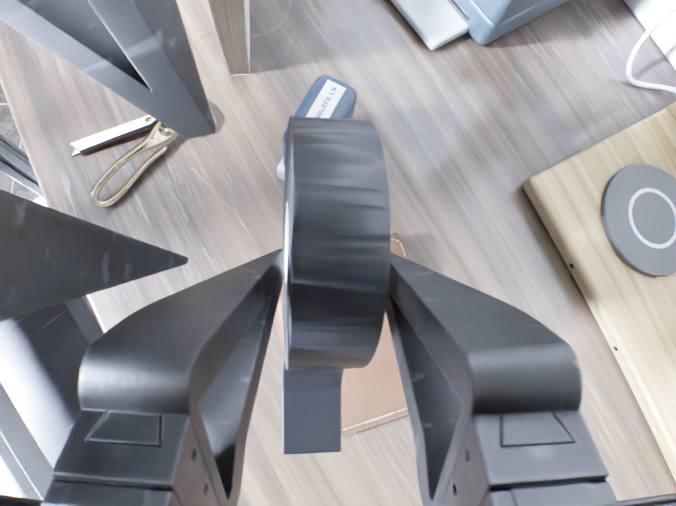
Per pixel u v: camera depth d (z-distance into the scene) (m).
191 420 0.071
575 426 0.069
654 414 0.283
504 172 0.326
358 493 0.269
